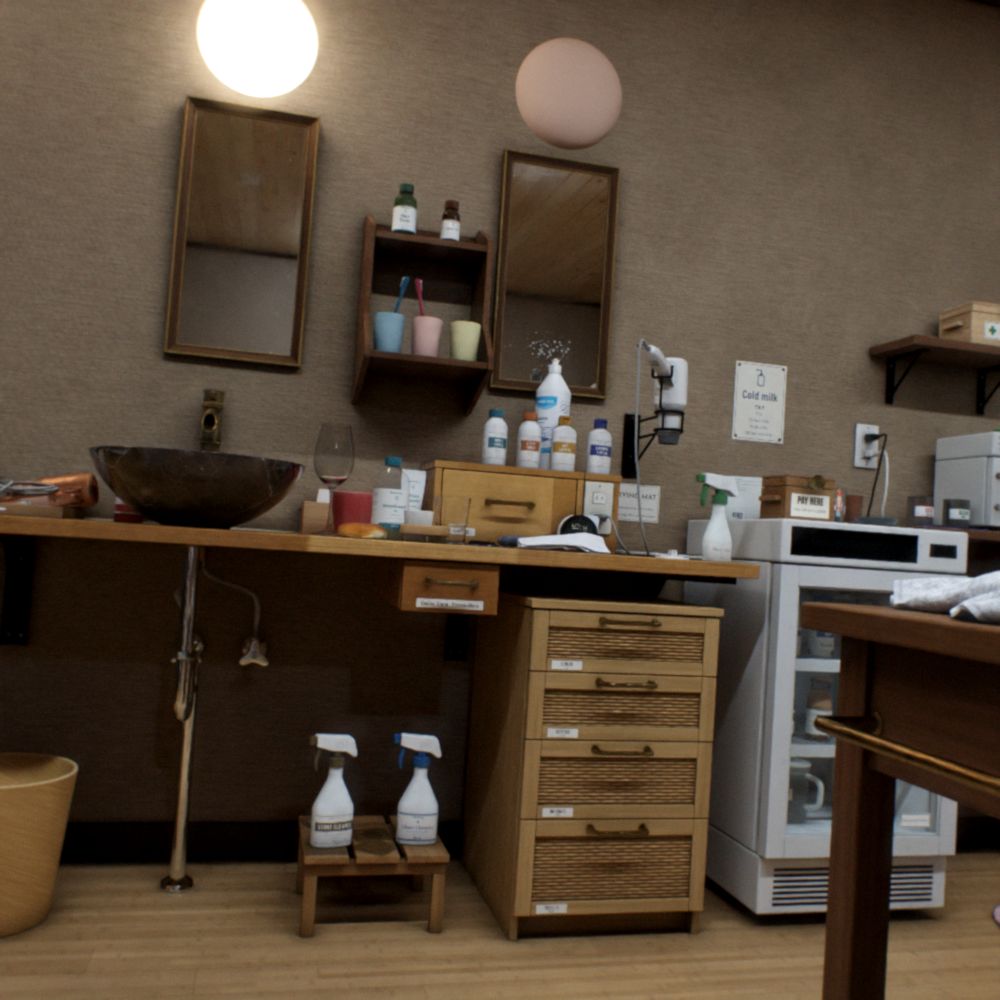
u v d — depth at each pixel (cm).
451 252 227.0
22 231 214.5
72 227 217.1
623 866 191.0
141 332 220.1
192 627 192.1
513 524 219.2
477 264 234.6
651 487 249.3
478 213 240.0
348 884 210.9
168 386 221.3
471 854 221.0
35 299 214.9
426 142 237.2
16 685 212.1
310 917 182.2
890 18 270.3
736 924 202.4
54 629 214.3
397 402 234.0
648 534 249.0
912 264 270.1
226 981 162.1
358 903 200.4
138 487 178.4
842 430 263.5
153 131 221.8
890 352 259.7
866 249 266.6
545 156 241.4
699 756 194.9
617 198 245.9
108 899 193.5
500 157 241.7
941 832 208.7
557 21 246.2
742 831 208.3
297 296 227.1
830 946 96.6
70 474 207.3
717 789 220.7
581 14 247.9
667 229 252.3
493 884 200.5
